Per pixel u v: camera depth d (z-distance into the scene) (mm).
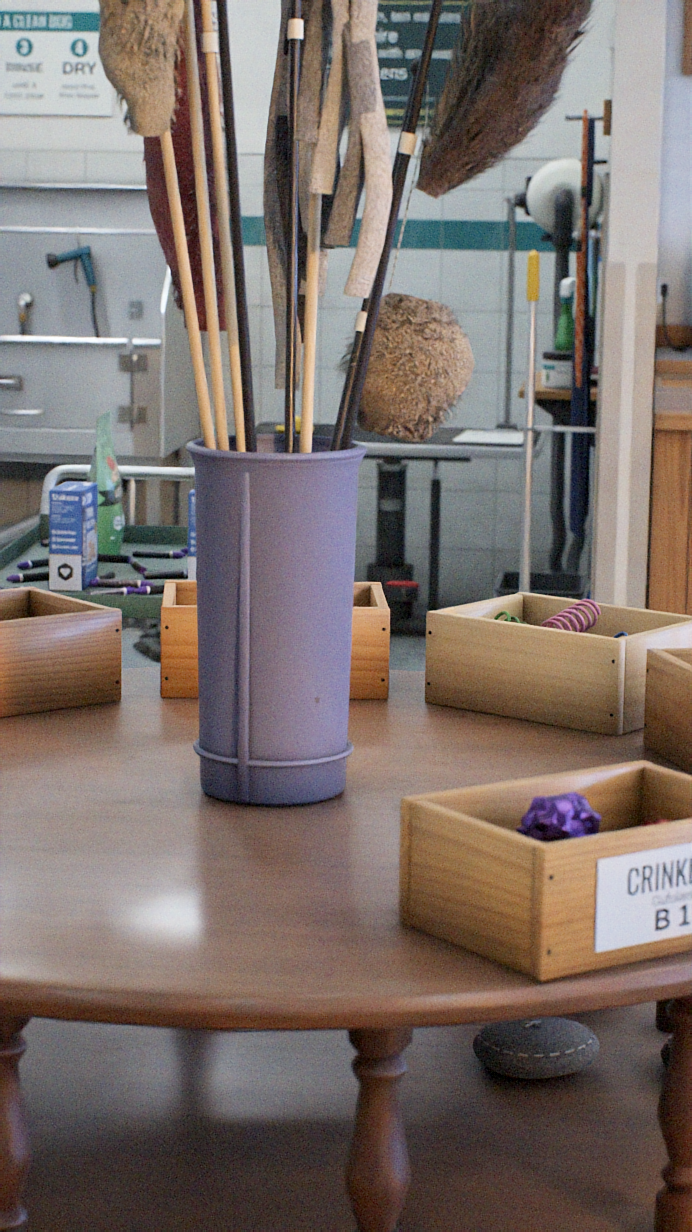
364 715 1938
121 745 1831
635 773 1500
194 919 1430
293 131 1715
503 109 1594
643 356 6067
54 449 8491
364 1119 1405
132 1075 1793
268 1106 1740
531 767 1787
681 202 8848
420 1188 1609
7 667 1907
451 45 8829
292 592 1644
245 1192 1598
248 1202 1584
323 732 1673
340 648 1674
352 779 1746
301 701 1660
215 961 1358
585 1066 1796
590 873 1341
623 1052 1854
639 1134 1702
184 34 1578
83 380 8443
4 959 1356
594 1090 1779
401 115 8886
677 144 8818
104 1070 1802
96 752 1809
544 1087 1783
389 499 8544
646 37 5949
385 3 8830
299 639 1651
